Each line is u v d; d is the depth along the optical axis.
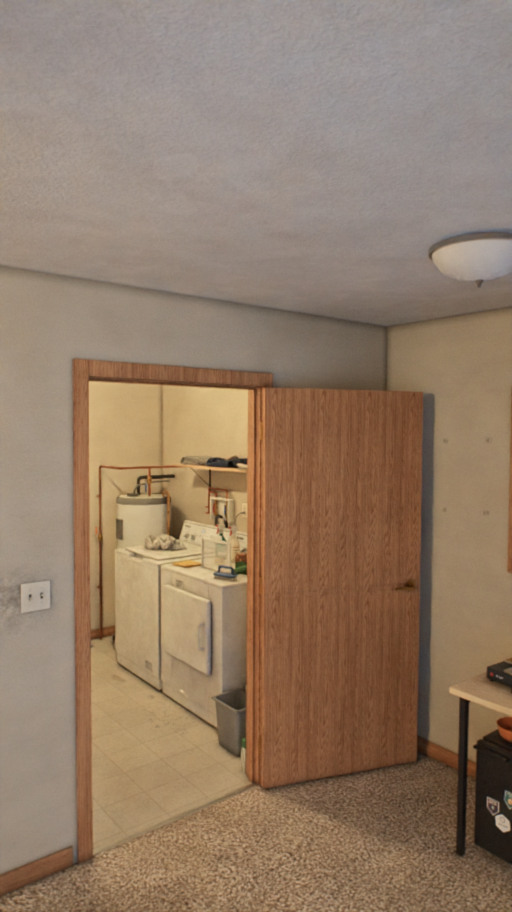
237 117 1.247
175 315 2.866
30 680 2.519
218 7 0.919
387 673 3.412
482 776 2.711
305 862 2.680
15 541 2.464
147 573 4.487
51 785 2.587
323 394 3.227
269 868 2.641
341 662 3.323
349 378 3.571
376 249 2.152
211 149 1.390
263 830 2.896
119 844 2.787
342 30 0.971
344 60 1.051
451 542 3.432
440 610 3.498
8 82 1.120
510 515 3.136
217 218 1.846
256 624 3.250
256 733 3.271
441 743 3.510
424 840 2.827
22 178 1.553
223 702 3.734
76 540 2.602
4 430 2.423
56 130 1.302
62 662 2.598
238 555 4.319
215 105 1.200
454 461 3.406
